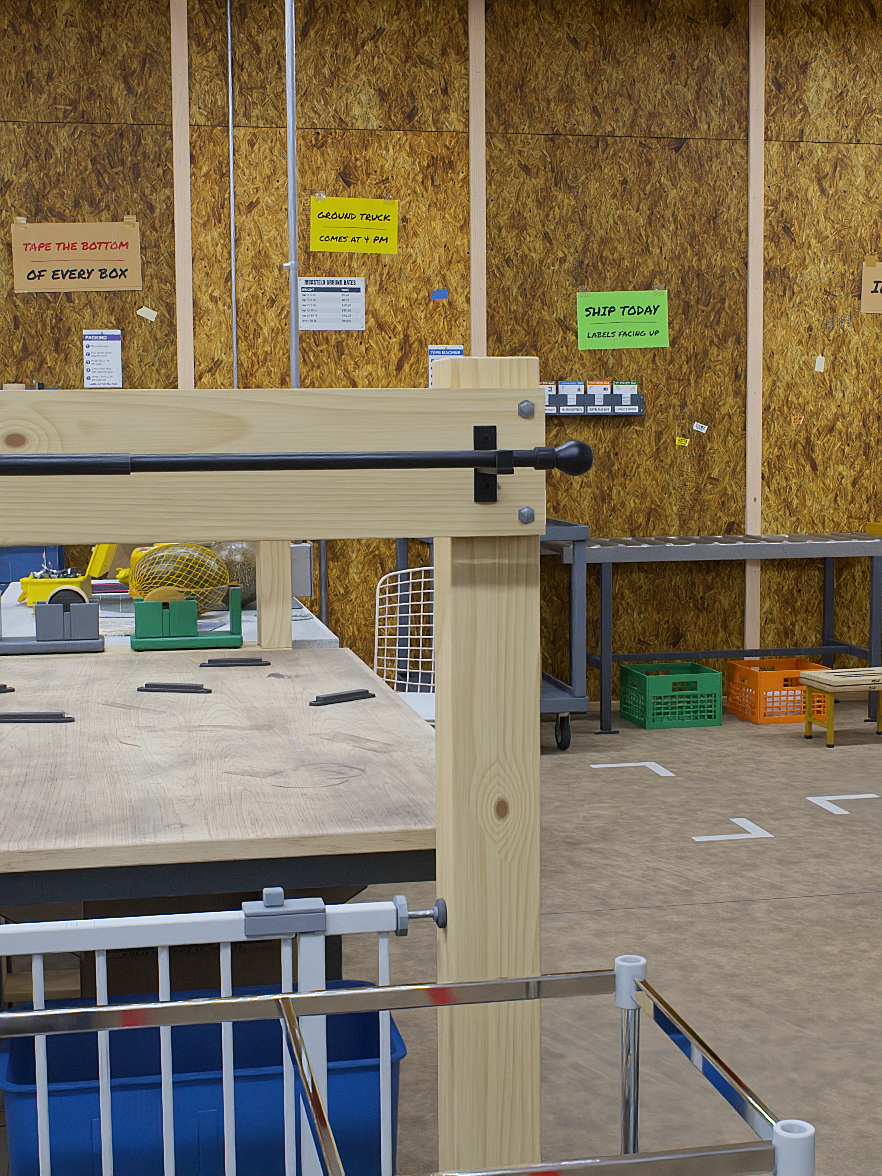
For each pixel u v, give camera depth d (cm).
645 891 442.7
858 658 745.5
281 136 675.9
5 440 149.0
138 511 151.8
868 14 718.3
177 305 672.5
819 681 642.0
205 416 152.2
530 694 162.5
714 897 436.4
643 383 714.6
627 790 565.4
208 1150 191.6
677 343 715.8
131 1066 216.4
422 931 409.3
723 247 715.7
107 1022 133.6
